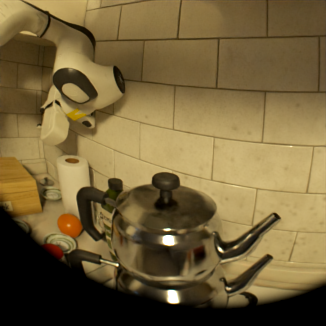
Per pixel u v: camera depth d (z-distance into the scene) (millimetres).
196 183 476
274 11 475
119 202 198
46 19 454
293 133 416
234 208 429
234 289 191
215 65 509
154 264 146
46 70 818
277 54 458
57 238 353
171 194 218
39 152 755
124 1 661
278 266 340
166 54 566
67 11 663
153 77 571
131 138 572
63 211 511
